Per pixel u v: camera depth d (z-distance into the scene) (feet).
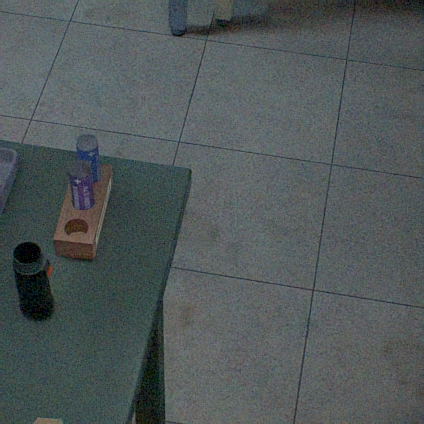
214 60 7.254
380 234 6.342
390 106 7.012
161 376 3.965
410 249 6.276
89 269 2.953
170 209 3.092
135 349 2.795
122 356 2.781
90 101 6.986
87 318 2.852
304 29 7.469
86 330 2.828
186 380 5.697
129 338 2.816
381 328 5.927
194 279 6.111
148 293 2.907
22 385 2.721
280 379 5.712
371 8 7.623
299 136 6.827
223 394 5.648
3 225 3.044
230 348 5.827
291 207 6.458
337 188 6.560
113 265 2.963
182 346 5.829
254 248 6.258
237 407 5.601
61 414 2.672
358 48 7.357
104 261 2.971
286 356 5.802
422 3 7.669
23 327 2.830
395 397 5.657
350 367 5.767
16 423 2.654
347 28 7.484
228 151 6.734
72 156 3.214
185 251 6.235
